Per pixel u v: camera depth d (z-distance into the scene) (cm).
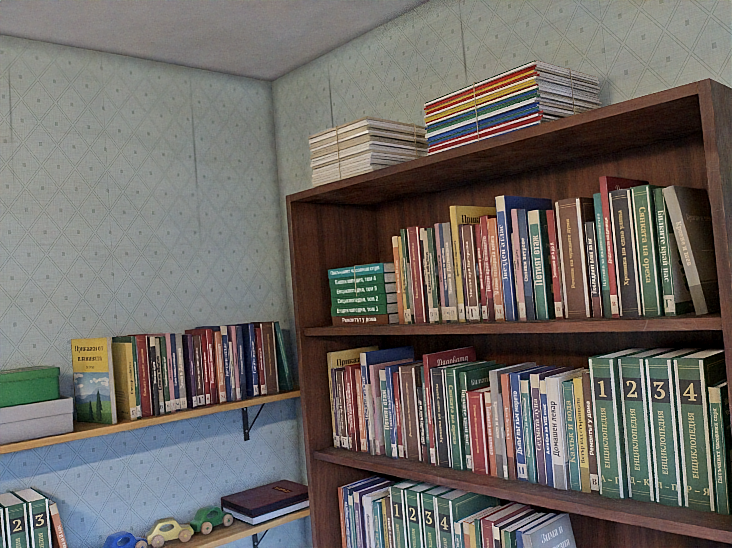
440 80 170.4
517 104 119.7
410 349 169.4
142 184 192.6
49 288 172.7
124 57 191.8
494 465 130.9
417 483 153.6
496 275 128.5
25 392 150.9
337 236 176.2
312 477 164.3
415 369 147.5
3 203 166.7
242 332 195.8
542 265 121.6
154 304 192.1
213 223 207.4
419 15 175.0
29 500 151.0
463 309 135.7
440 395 140.7
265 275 218.9
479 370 139.5
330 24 182.5
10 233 167.3
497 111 123.4
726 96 95.6
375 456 155.1
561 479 119.0
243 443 208.1
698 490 101.7
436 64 171.2
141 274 190.2
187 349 179.8
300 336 165.5
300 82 214.7
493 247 128.8
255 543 207.1
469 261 133.4
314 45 196.9
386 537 155.6
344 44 197.9
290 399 221.5
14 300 166.6
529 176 148.5
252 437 210.5
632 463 110.0
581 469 116.7
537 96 116.6
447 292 138.7
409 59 178.3
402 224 178.8
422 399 145.7
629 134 117.4
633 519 103.2
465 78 164.3
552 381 119.8
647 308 106.3
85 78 183.5
